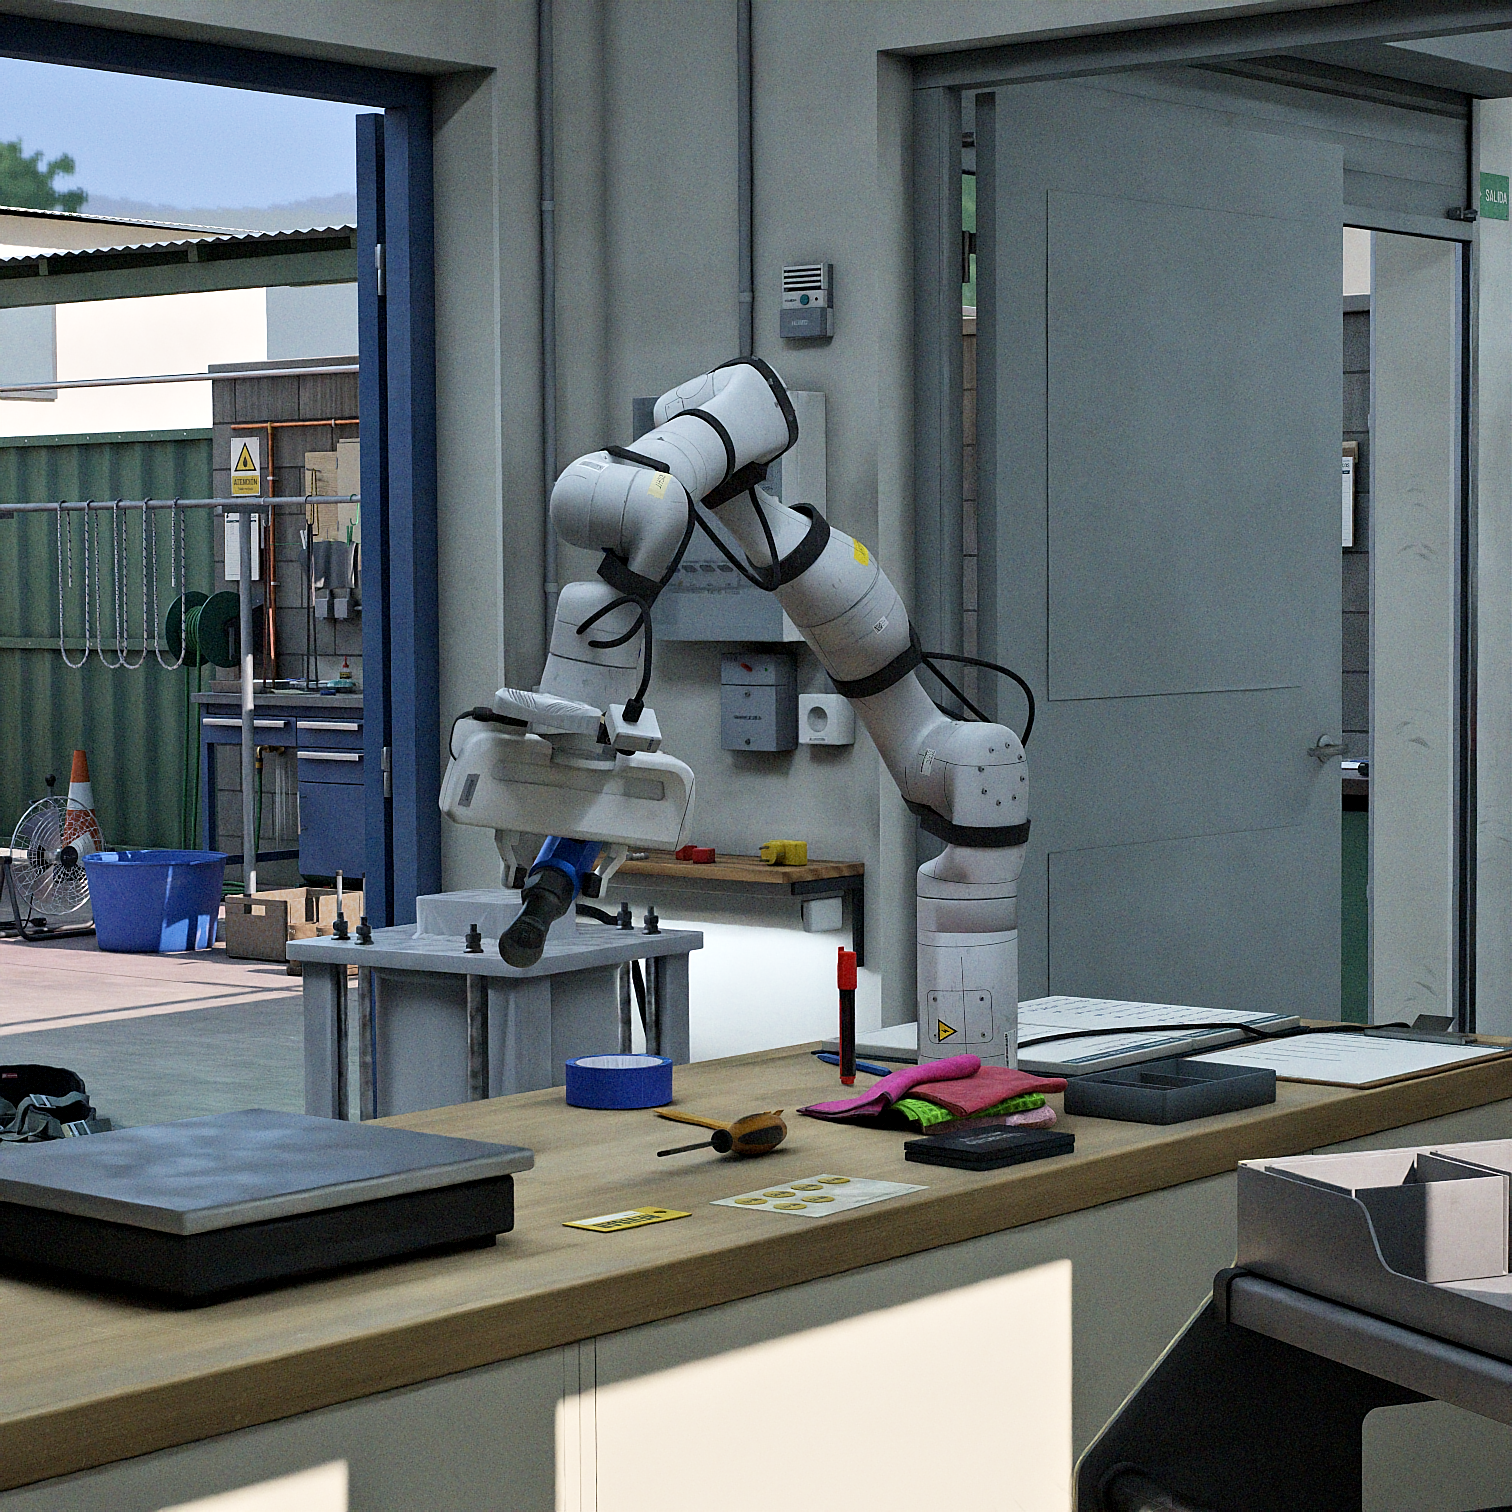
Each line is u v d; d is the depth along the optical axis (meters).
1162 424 5.701
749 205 5.433
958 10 5.178
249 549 12.470
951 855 3.163
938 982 3.184
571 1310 2.335
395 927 5.146
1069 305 5.501
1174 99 6.869
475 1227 2.444
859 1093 3.165
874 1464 2.603
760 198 5.433
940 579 5.360
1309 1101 3.100
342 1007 4.987
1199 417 5.780
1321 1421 2.065
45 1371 2.092
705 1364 2.448
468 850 5.553
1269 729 5.970
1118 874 5.648
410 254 5.497
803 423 5.328
